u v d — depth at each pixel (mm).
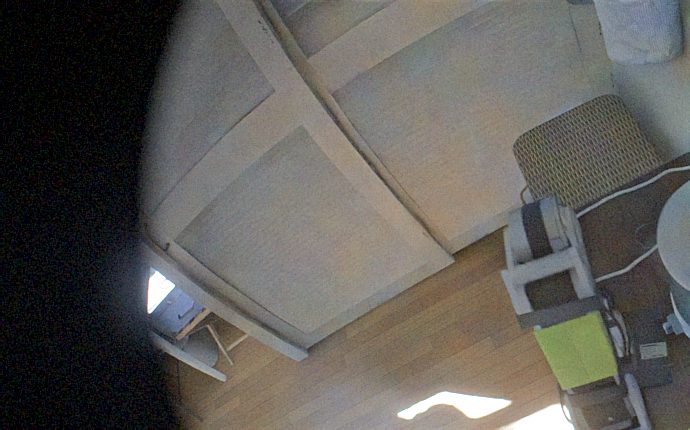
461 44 1234
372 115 1215
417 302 1774
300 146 1082
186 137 773
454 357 1659
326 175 1204
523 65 1404
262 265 1239
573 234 515
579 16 1371
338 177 1245
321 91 1043
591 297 479
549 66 1460
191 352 1427
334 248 1426
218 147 868
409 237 1600
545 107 1582
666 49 878
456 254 1870
